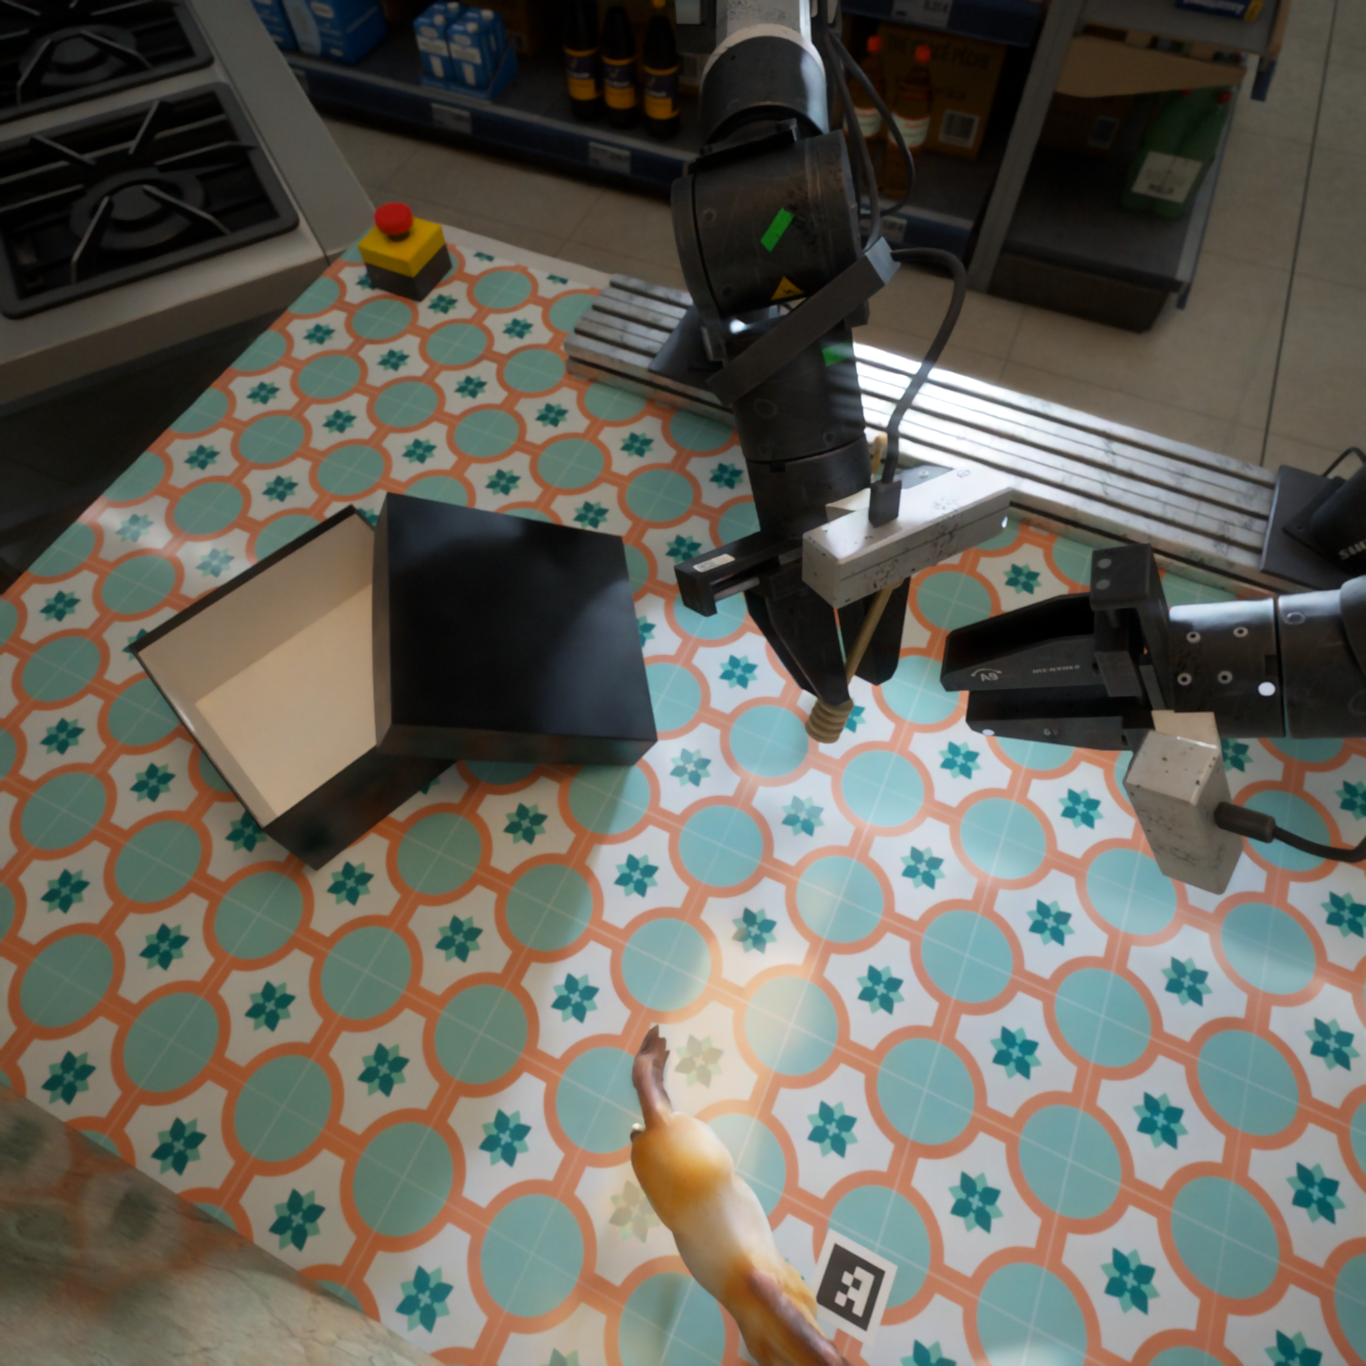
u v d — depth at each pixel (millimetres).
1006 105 2388
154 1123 598
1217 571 782
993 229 2101
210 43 1366
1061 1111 593
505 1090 604
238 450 892
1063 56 1759
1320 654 324
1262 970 634
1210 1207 565
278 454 888
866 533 348
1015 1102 596
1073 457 822
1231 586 782
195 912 667
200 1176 582
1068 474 807
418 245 959
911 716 736
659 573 810
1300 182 2447
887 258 372
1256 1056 607
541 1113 597
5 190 1315
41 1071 615
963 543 370
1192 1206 565
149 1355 372
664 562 816
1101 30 2045
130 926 662
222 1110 601
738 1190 473
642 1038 619
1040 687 423
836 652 440
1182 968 636
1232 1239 557
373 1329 528
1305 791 699
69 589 812
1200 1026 617
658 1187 470
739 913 660
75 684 764
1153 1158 579
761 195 341
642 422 901
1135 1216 563
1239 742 720
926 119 2039
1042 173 2240
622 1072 609
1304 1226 559
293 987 639
